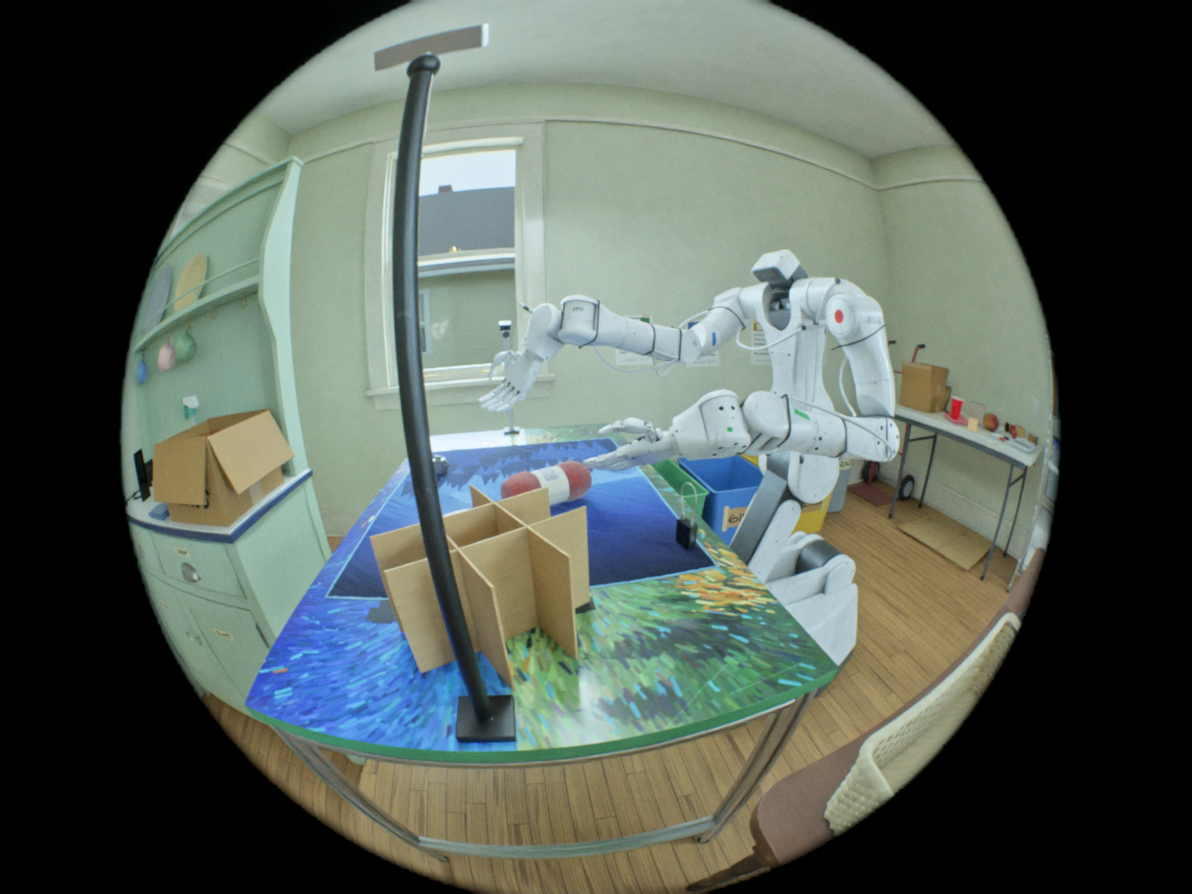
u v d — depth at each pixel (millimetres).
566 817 697
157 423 745
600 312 879
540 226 1969
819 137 2032
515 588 455
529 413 2239
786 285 879
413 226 215
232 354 788
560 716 344
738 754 861
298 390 1965
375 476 2176
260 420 711
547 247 2024
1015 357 1278
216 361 777
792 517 995
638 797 759
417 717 324
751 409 630
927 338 2125
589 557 656
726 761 844
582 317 861
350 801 330
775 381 992
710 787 760
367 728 293
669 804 723
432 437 1467
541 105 1776
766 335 982
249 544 607
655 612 510
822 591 1063
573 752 310
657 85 1770
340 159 1644
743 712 337
